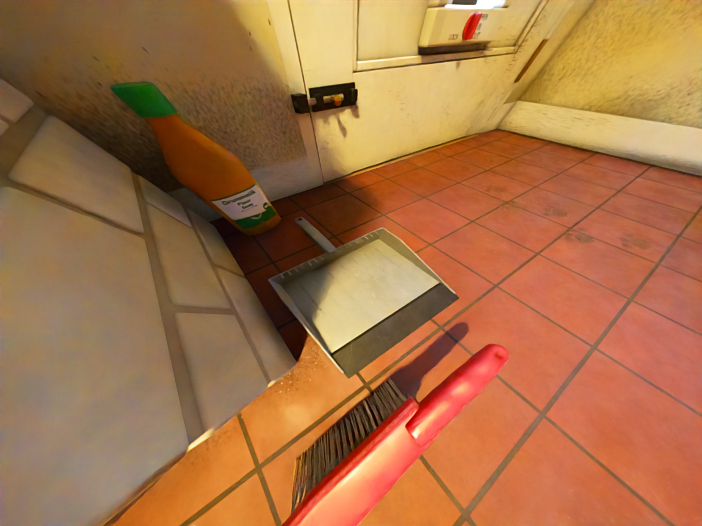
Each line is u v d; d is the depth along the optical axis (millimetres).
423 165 527
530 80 553
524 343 228
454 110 492
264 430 183
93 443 54
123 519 151
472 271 296
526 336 233
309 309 258
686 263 298
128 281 105
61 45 158
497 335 235
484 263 306
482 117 589
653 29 399
